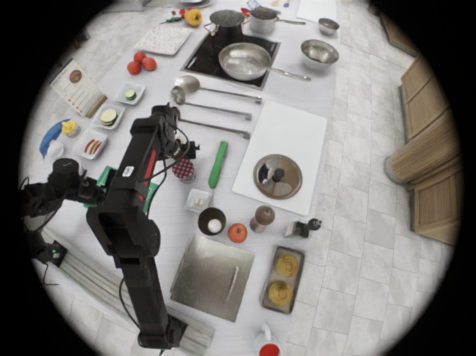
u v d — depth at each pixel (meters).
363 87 2.210
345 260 1.495
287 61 0.957
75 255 0.560
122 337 1.223
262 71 0.838
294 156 0.741
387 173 1.771
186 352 0.486
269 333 0.468
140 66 0.863
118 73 0.888
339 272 1.460
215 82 0.879
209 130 0.782
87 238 0.610
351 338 1.283
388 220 1.626
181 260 0.598
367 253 1.519
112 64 2.186
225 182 0.705
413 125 1.819
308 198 0.683
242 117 0.812
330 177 1.750
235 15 0.932
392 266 1.484
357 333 1.296
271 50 0.980
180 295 0.562
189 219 0.652
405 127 2.001
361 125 1.989
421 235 1.585
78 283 0.530
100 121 0.763
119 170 0.332
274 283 0.579
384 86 2.252
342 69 2.306
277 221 0.662
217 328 0.539
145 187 0.341
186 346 0.492
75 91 0.704
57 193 0.423
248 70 0.906
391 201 1.693
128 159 0.349
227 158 0.740
